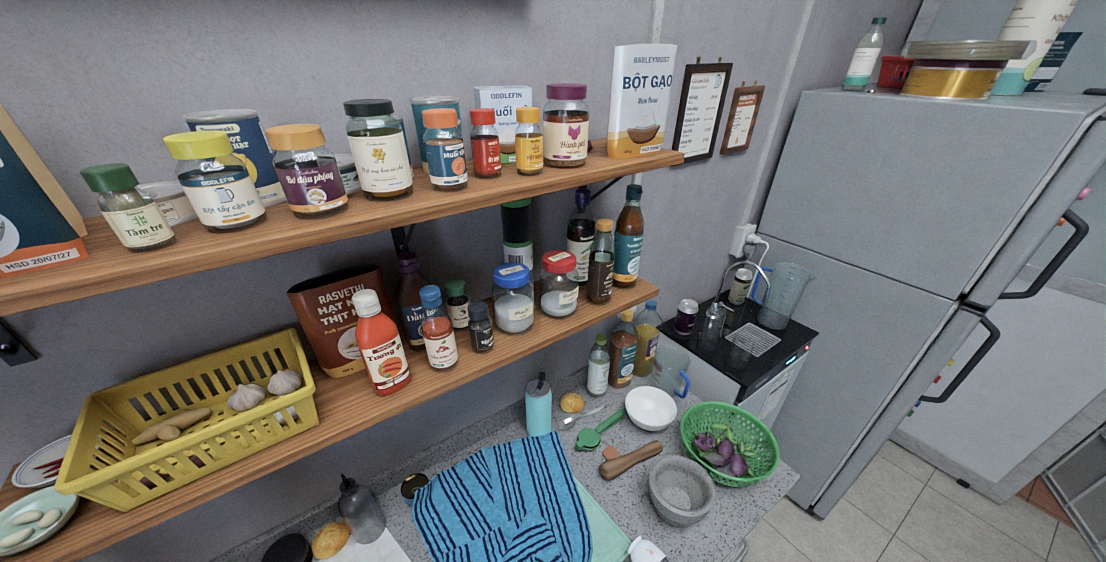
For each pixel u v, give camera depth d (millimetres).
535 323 818
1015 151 902
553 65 736
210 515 754
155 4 432
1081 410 1459
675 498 936
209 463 519
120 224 373
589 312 851
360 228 470
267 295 633
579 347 1215
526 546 836
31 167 381
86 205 472
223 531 786
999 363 1605
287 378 636
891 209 1123
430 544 871
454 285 748
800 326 1344
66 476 434
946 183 1012
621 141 701
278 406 526
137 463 453
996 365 1615
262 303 635
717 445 1027
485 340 720
